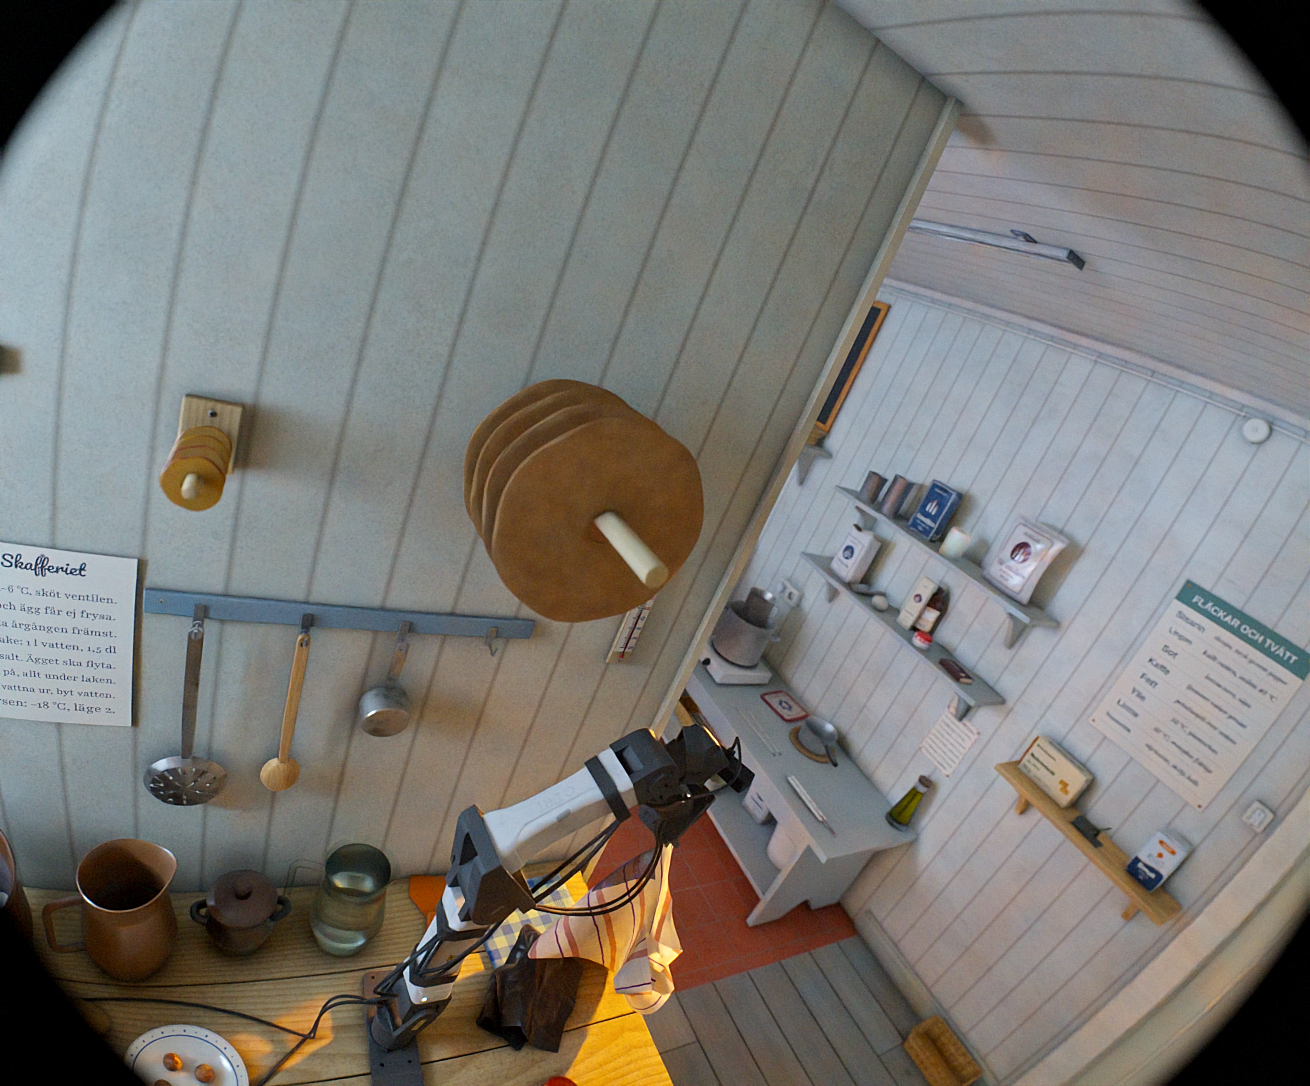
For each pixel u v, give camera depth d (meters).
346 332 0.684
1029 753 1.960
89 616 0.694
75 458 0.619
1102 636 1.903
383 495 0.791
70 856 0.827
